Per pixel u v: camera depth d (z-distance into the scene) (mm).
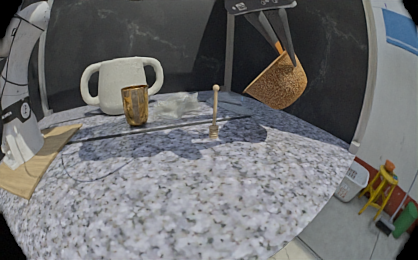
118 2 411
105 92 371
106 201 138
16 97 81
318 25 301
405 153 348
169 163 230
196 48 699
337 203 825
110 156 226
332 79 322
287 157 254
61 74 404
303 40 377
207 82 803
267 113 498
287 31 157
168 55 653
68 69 420
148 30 554
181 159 243
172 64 681
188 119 411
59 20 264
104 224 107
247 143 302
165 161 234
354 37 205
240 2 146
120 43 518
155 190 174
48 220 64
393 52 339
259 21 169
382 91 595
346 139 304
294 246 596
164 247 102
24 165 101
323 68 342
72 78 451
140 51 582
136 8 473
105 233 96
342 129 316
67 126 303
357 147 234
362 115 231
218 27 695
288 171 217
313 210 137
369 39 150
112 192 154
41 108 355
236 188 187
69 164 177
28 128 132
